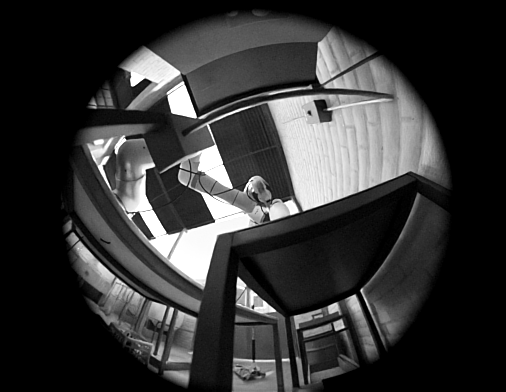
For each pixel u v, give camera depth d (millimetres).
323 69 339
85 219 175
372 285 469
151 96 1590
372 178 426
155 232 3780
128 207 297
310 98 637
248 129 2498
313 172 1270
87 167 94
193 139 241
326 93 160
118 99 2017
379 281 410
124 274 300
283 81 340
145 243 210
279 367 313
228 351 82
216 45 115
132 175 283
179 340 1673
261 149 2618
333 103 459
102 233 204
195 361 57
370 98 229
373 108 244
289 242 223
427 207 152
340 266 369
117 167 236
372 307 422
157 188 3035
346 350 634
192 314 521
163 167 206
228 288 160
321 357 622
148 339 991
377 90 180
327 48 215
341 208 207
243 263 257
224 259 200
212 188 709
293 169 2241
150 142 175
